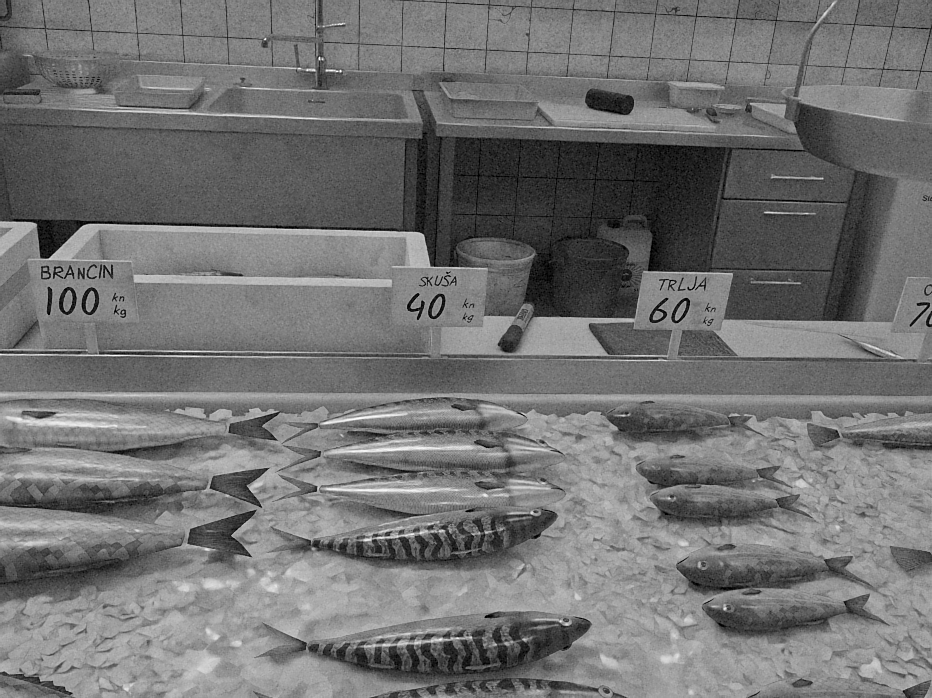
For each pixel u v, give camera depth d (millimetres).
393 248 1095
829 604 710
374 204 2739
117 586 699
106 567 713
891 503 851
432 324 924
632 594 725
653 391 981
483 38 3211
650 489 850
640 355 976
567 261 3091
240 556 730
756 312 3022
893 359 1008
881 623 712
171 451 852
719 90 3184
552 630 640
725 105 3184
